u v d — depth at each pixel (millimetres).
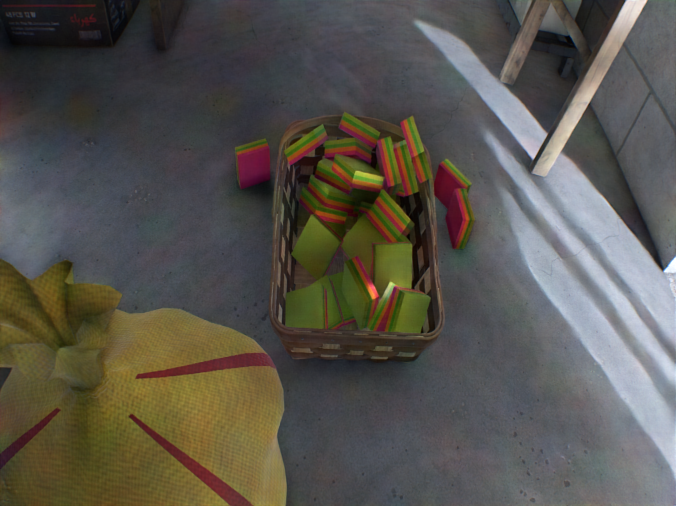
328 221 998
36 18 1241
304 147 935
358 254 943
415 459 787
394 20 1537
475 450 803
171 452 447
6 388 481
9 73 1228
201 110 1200
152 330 518
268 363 561
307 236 927
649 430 846
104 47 1320
